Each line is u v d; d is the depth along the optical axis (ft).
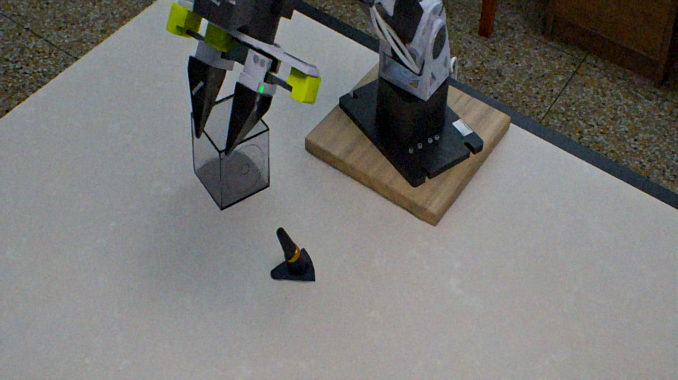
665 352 3.958
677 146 9.068
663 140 9.116
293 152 4.647
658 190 4.603
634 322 4.054
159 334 3.904
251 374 3.797
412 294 4.100
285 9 3.255
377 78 4.942
